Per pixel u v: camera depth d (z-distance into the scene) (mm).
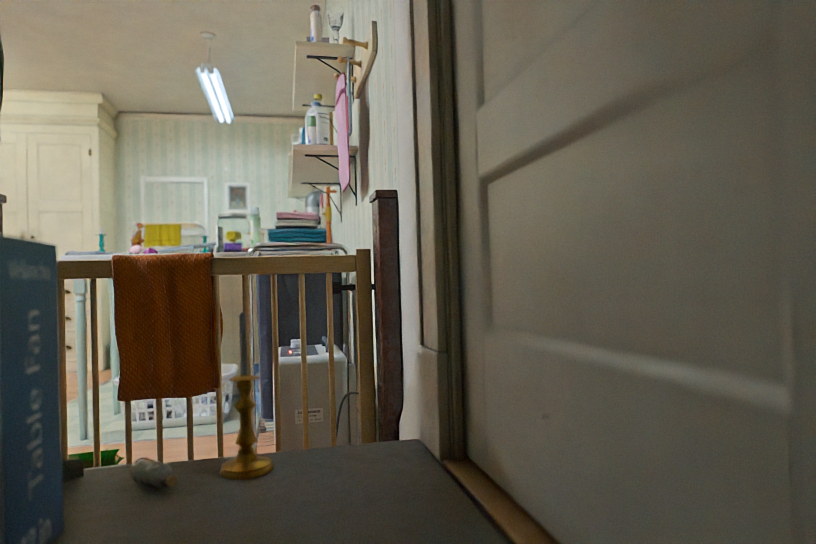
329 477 889
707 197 405
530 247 700
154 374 1281
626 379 490
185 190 5414
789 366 331
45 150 4712
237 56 4115
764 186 356
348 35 2225
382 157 1538
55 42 3780
